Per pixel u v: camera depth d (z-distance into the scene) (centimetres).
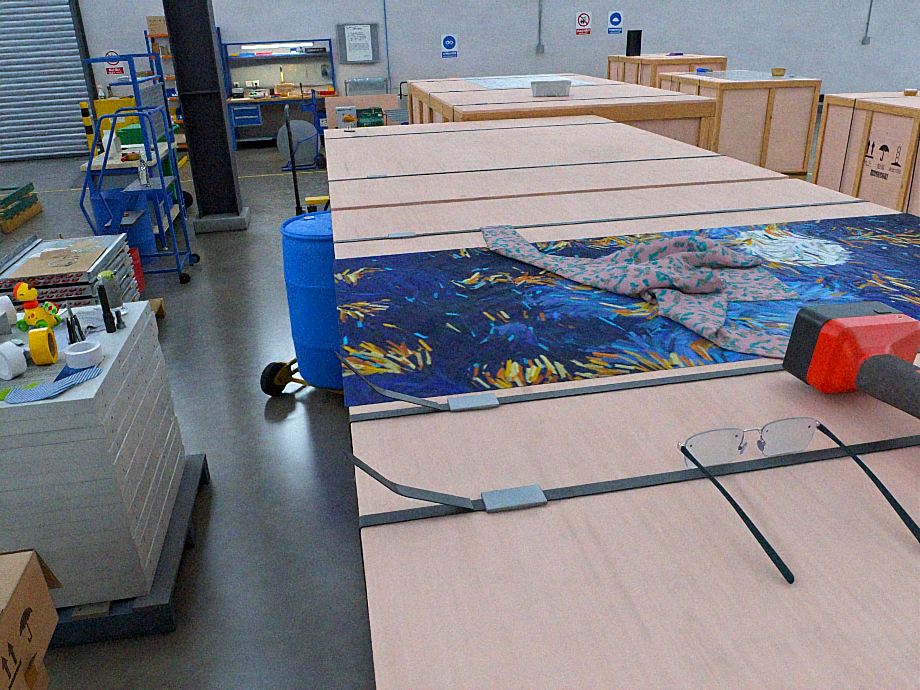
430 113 365.4
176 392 386.6
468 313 95.4
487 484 60.2
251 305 505.5
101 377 210.9
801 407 70.2
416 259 118.0
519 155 207.1
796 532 53.2
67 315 249.2
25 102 1130.7
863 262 110.0
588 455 63.7
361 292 104.3
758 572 49.5
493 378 77.9
